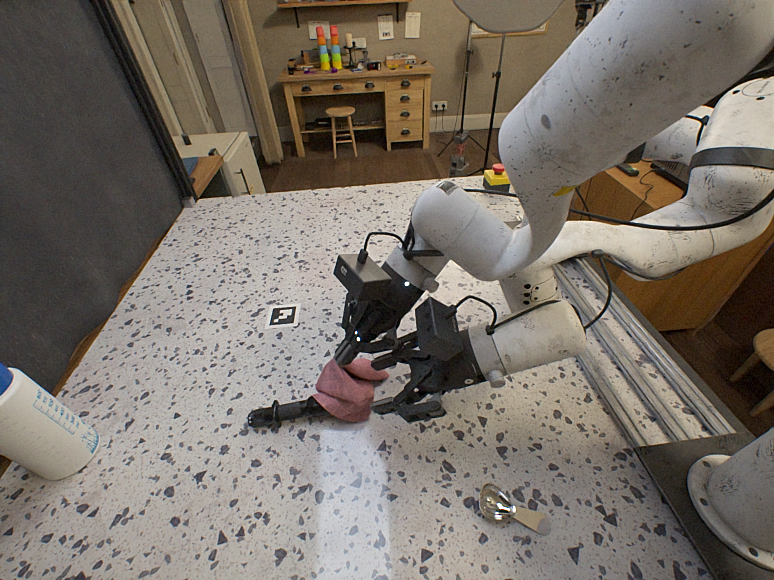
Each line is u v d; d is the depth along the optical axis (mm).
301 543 444
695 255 438
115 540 452
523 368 442
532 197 291
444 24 3614
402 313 503
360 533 450
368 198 1137
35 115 650
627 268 439
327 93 3433
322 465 514
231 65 3010
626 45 190
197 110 2239
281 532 453
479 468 505
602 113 216
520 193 293
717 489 424
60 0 729
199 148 1818
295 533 452
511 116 278
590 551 428
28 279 614
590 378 604
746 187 381
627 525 447
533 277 448
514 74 3981
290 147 4057
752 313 1673
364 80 3390
